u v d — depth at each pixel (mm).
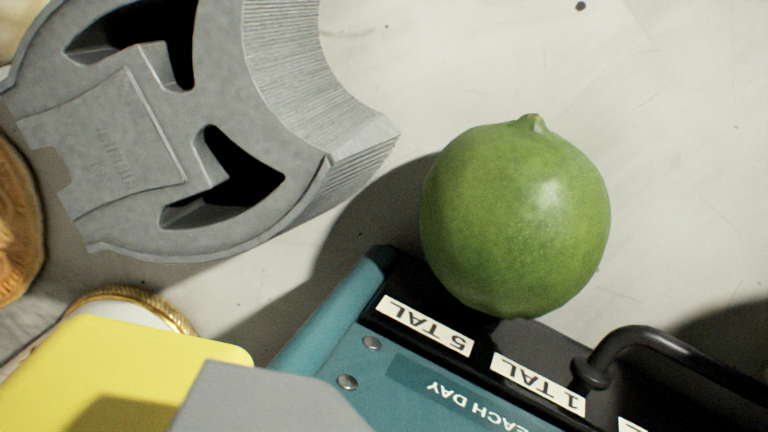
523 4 246
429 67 261
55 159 309
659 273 269
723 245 260
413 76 263
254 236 235
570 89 253
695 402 277
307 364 193
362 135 244
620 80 248
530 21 248
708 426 275
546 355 273
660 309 273
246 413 59
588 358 255
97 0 218
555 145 221
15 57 229
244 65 216
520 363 276
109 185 239
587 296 278
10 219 321
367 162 252
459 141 229
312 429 59
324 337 206
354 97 270
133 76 225
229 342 322
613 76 248
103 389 93
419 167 275
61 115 233
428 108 266
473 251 217
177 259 242
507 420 214
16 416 86
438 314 276
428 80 262
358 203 285
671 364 280
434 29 256
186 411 57
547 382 238
